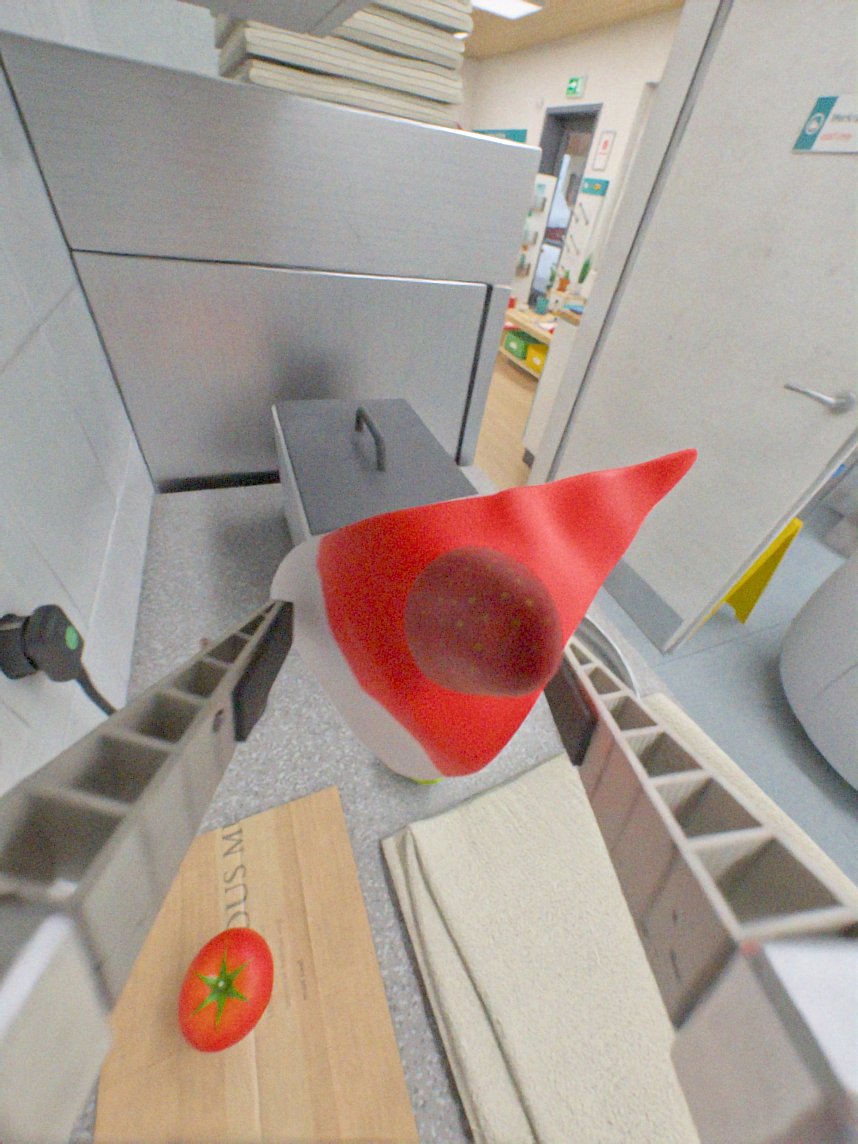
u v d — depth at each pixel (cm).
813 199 110.1
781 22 110.6
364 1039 29.3
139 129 45.9
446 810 39.7
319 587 9.1
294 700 47.1
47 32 56.6
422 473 49.0
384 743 10.8
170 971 30.5
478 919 33.5
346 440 52.5
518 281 511.5
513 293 518.9
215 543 63.8
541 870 36.6
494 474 268.7
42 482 35.2
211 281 56.6
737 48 120.2
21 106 42.3
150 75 43.8
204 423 68.1
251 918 33.2
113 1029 28.3
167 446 68.4
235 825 37.5
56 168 45.6
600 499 8.7
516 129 596.7
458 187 59.7
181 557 60.8
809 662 141.0
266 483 79.0
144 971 30.4
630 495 8.8
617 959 32.9
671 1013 5.1
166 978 30.3
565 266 545.6
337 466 47.8
